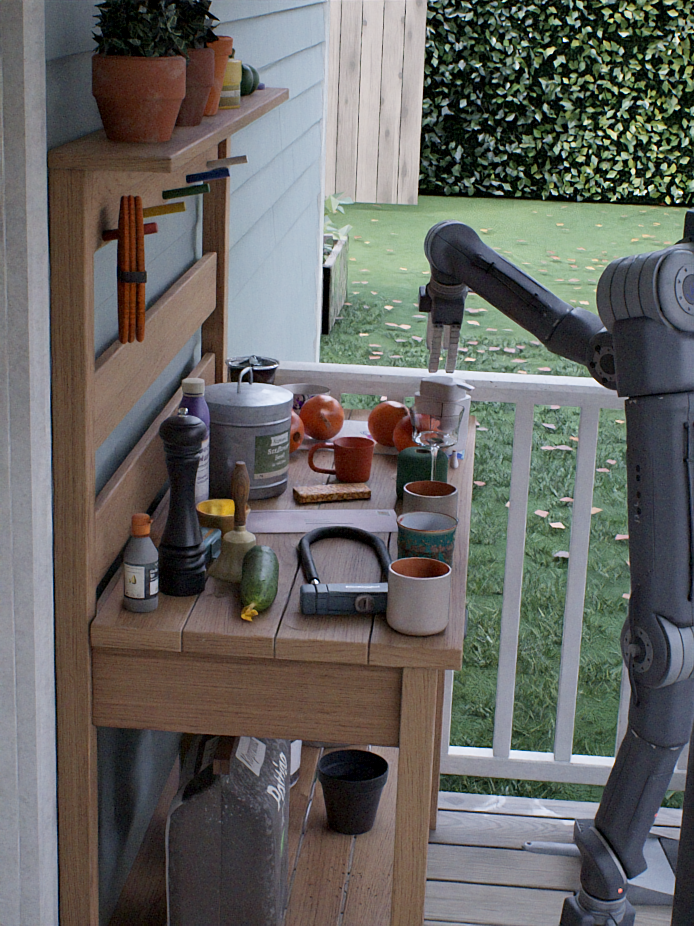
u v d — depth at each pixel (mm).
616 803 2233
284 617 2181
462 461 2893
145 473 2540
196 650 2132
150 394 2739
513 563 3302
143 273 2115
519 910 3114
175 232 2874
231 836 2322
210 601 2226
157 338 2572
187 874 2339
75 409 2064
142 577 2163
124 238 2117
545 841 3362
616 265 2127
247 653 2128
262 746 2460
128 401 2385
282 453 2656
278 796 2377
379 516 2583
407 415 2883
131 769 2804
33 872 2076
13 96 1809
